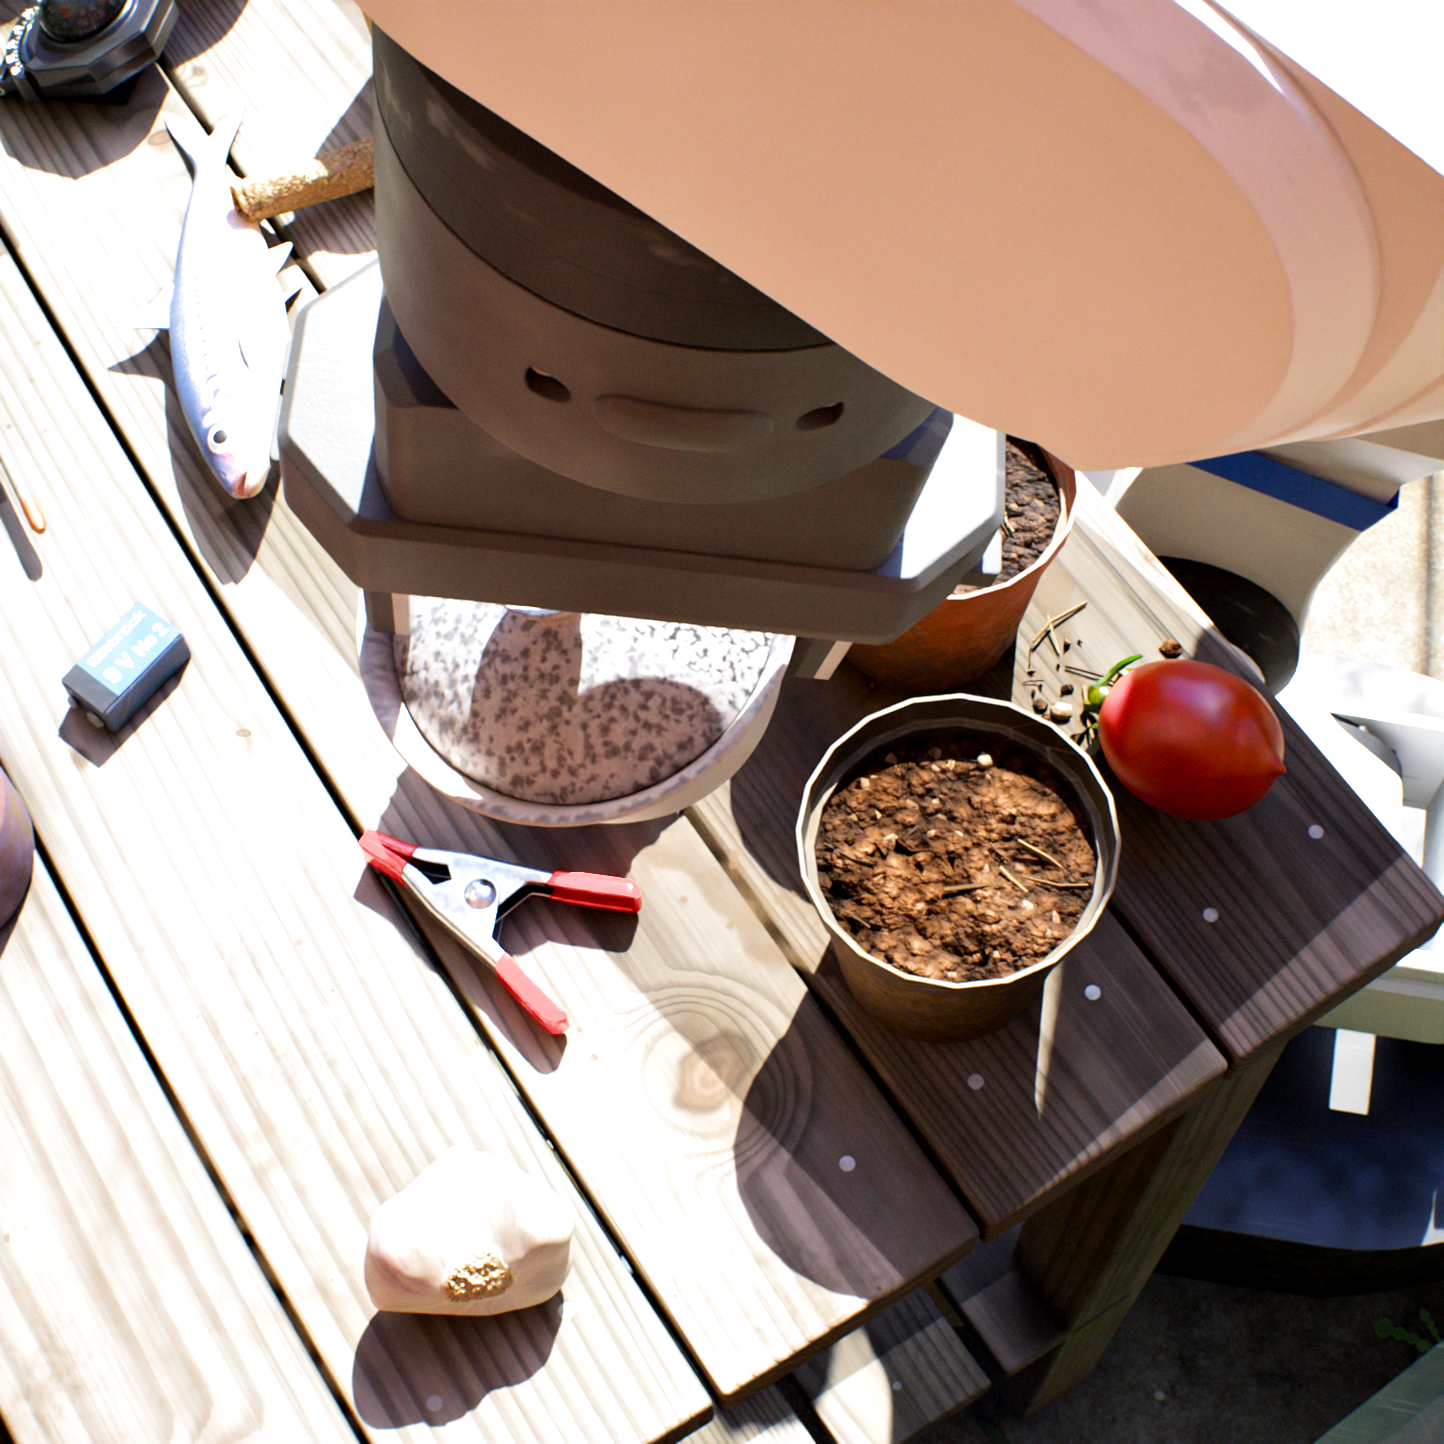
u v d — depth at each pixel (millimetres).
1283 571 1047
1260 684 830
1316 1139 1431
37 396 920
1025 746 733
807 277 198
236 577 870
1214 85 155
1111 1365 1530
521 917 794
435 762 426
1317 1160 1424
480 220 247
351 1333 722
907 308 195
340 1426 706
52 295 947
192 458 900
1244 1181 1419
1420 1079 1448
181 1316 726
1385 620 1822
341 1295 728
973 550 360
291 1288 730
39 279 952
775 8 168
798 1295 723
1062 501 779
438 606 428
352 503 346
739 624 370
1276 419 185
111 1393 713
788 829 808
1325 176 160
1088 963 777
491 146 232
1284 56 155
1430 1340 1525
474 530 346
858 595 355
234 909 800
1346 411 189
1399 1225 1399
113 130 996
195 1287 731
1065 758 726
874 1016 767
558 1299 725
